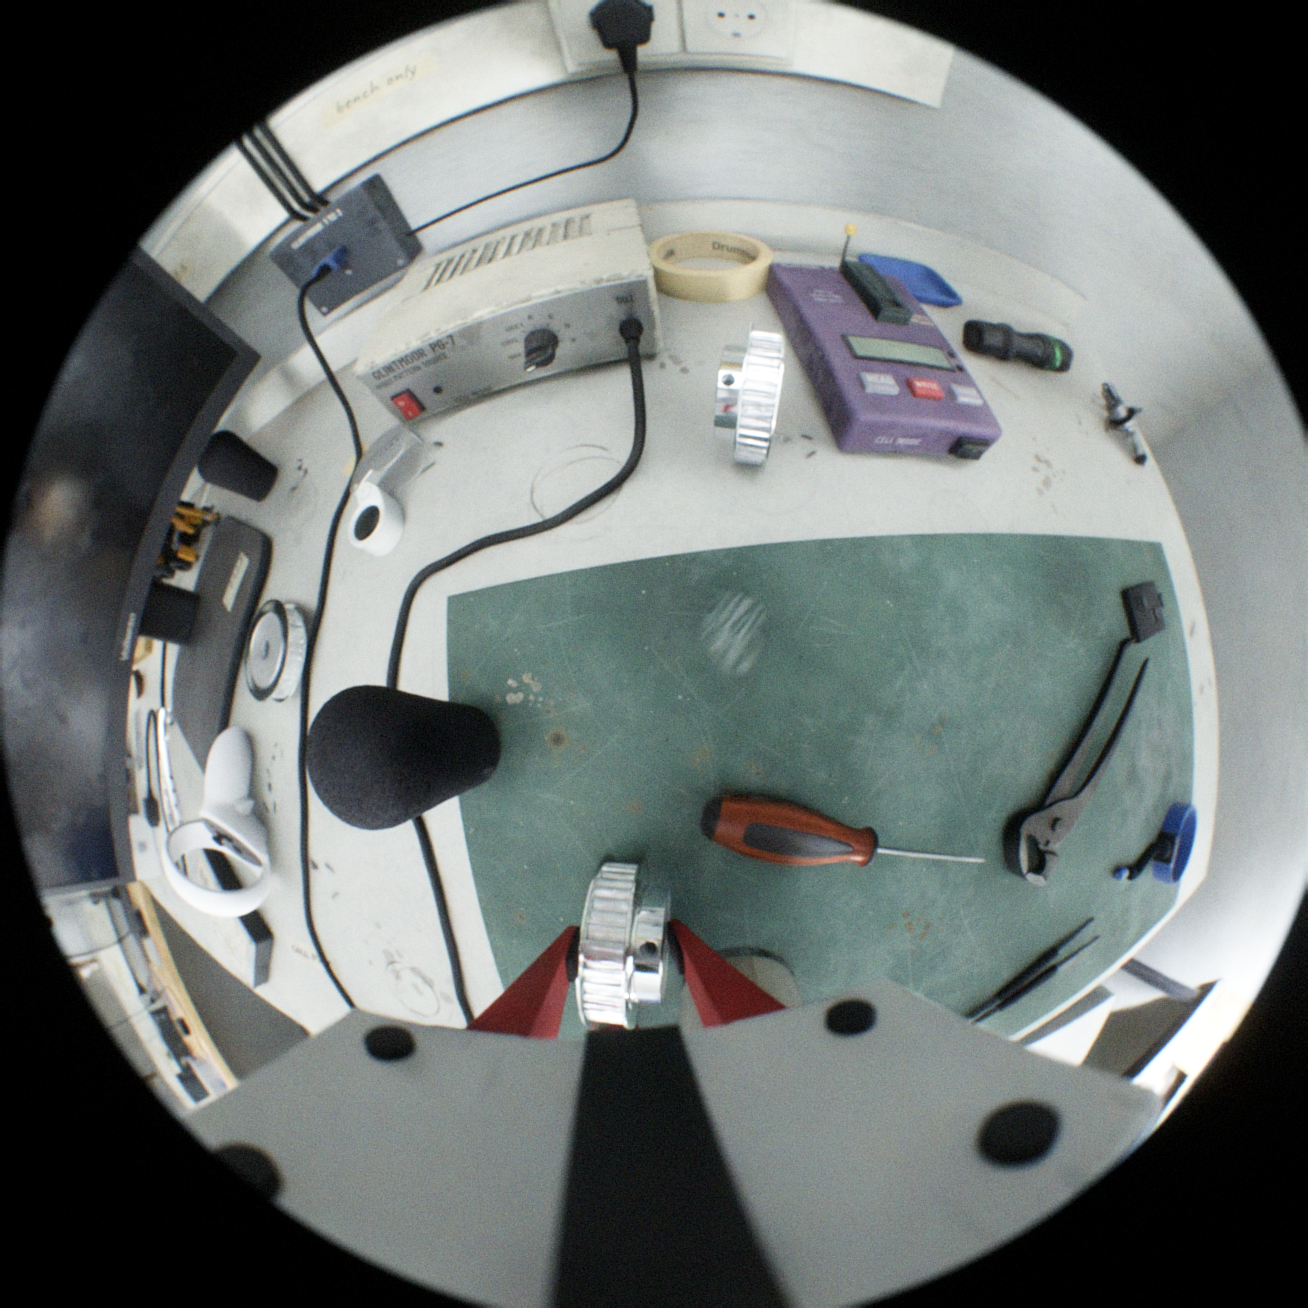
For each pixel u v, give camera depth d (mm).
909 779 153
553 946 93
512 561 184
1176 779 125
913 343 149
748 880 153
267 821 178
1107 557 156
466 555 184
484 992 153
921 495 174
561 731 168
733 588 171
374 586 191
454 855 166
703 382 192
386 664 183
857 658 163
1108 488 164
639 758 164
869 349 148
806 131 101
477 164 111
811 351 163
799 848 129
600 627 173
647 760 164
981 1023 122
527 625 176
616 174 150
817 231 188
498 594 180
